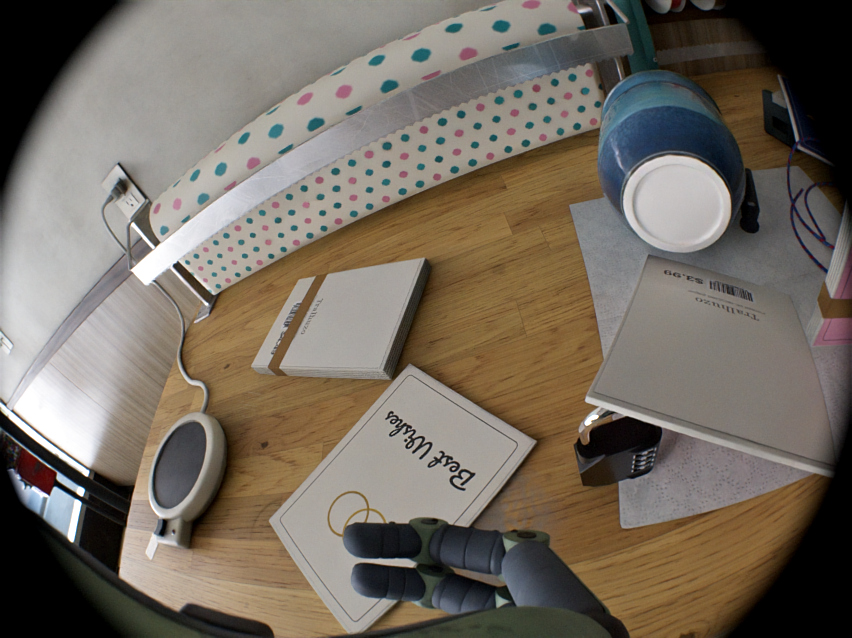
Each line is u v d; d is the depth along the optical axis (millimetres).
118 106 430
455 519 212
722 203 186
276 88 472
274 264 550
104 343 831
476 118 387
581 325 264
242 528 271
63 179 492
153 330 804
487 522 206
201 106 470
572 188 366
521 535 113
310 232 485
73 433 1281
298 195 444
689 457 172
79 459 1541
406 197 459
